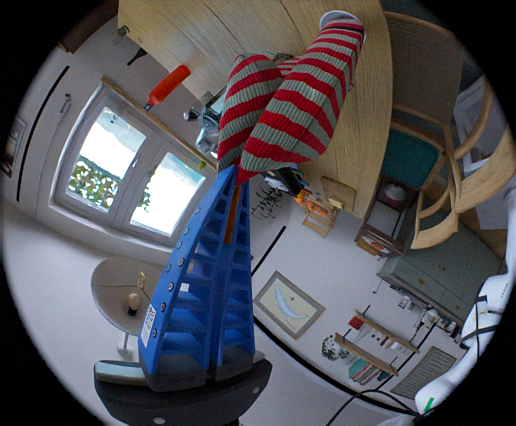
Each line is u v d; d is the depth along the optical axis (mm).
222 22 163
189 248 57
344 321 1207
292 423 281
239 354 62
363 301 1198
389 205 1368
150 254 1341
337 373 907
